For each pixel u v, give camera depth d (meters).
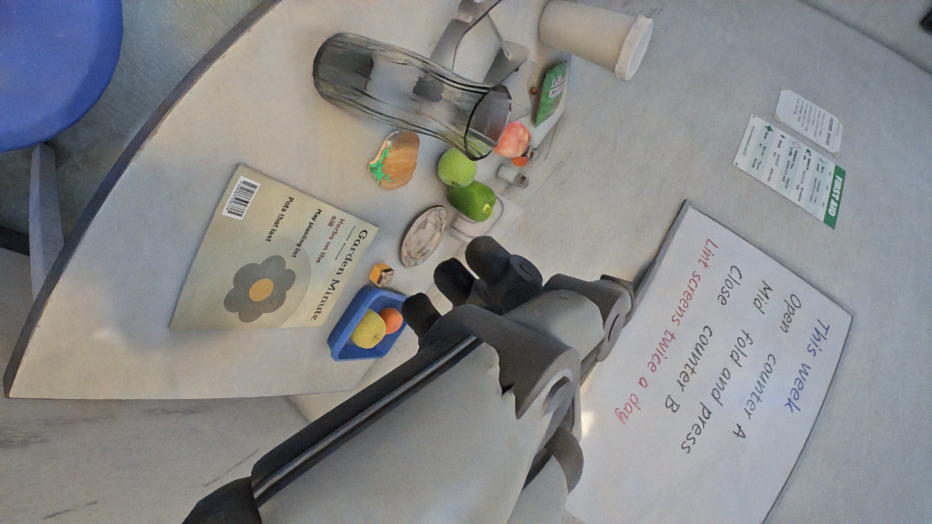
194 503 0.384
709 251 0.769
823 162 0.766
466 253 0.120
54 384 0.202
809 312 0.661
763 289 0.709
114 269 0.222
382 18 0.310
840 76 0.834
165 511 0.335
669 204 0.840
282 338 0.486
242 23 0.219
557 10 0.525
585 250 0.852
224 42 0.215
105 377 0.251
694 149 0.872
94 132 0.524
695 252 0.777
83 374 0.227
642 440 0.678
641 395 0.709
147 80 0.567
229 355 0.403
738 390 0.658
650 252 0.814
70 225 0.565
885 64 0.802
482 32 0.453
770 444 0.600
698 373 0.693
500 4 0.441
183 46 0.590
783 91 0.864
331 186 0.406
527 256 0.879
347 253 0.506
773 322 0.680
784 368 0.642
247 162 0.289
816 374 0.615
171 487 0.376
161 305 0.281
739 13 1.008
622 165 0.903
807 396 0.607
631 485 0.652
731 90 0.907
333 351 0.573
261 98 0.263
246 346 0.424
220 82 0.223
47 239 0.283
